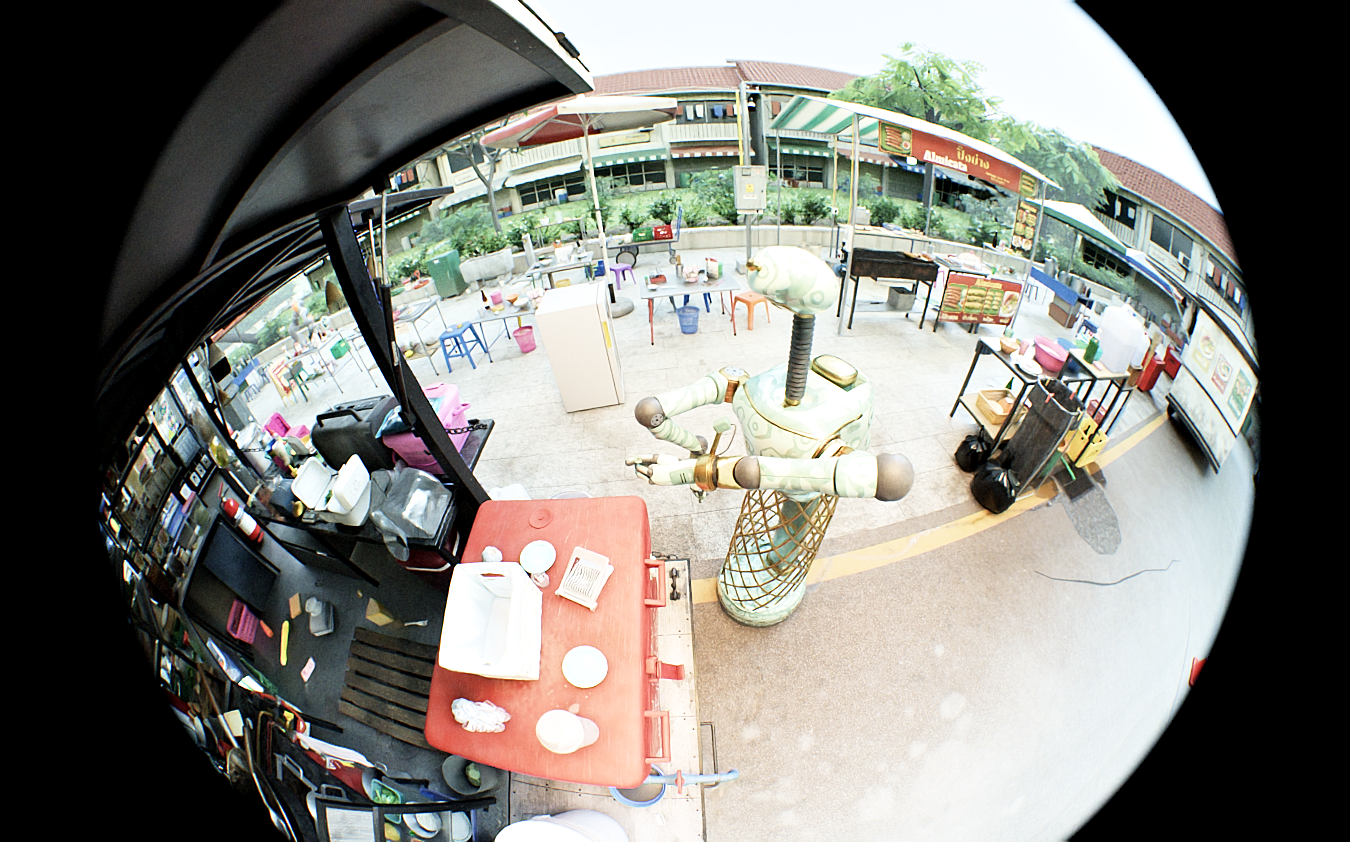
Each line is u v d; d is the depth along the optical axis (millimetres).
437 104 259
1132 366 1207
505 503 920
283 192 198
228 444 847
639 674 572
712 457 576
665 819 575
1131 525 1067
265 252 409
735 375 866
